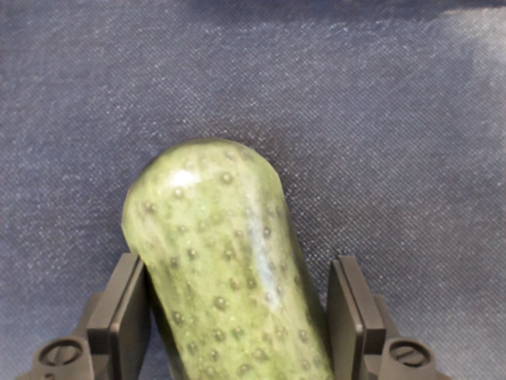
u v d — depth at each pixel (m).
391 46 0.209
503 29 0.211
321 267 0.189
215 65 0.207
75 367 0.105
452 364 0.182
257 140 0.200
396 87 0.205
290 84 0.205
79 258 0.189
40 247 0.190
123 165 0.197
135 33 0.210
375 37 0.210
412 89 0.205
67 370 0.104
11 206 0.193
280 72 0.206
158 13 0.212
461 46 0.210
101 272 0.188
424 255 0.191
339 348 0.139
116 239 0.191
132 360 0.133
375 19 0.212
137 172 0.197
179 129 0.201
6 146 0.199
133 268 0.142
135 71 0.206
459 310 0.186
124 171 0.197
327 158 0.199
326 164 0.198
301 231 0.192
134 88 0.204
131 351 0.132
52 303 0.186
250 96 0.204
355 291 0.133
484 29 0.211
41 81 0.205
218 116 0.202
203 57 0.208
